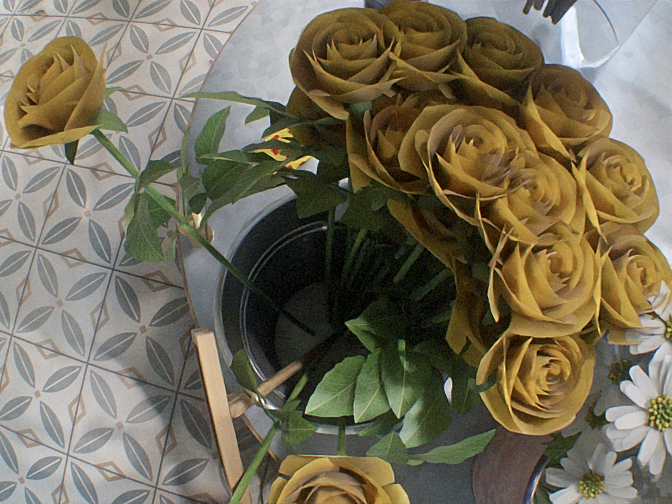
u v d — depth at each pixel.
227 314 0.444
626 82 0.456
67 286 1.039
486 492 0.584
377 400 0.333
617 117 0.445
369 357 0.341
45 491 0.928
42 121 0.218
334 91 0.252
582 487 0.261
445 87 0.262
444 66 0.256
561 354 0.241
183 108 1.143
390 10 0.261
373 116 0.271
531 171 0.230
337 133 0.308
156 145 1.119
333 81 0.241
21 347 1.003
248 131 0.803
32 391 0.981
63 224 1.072
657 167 0.434
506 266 0.231
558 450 0.396
